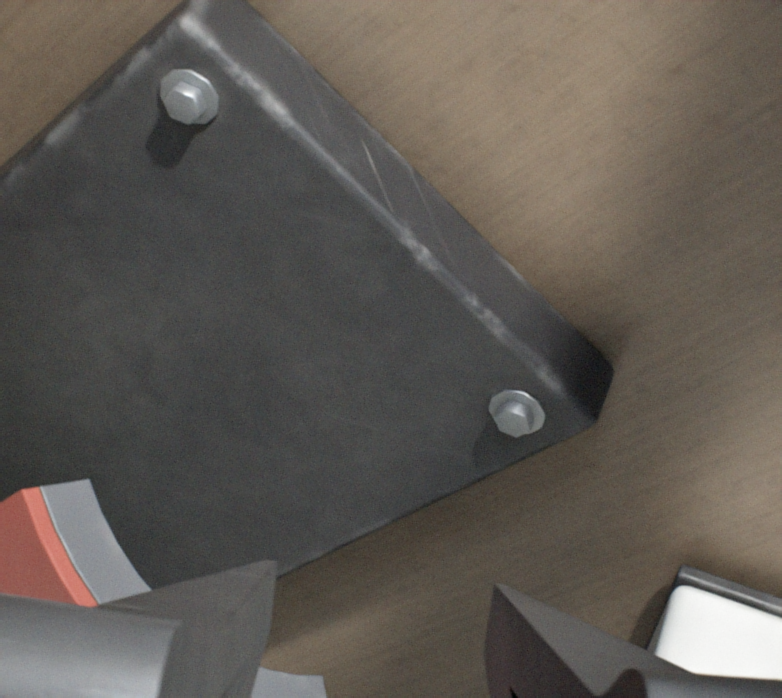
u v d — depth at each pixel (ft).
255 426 2.020
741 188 1.688
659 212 1.741
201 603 0.636
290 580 2.375
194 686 0.559
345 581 2.336
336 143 1.725
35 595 1.356
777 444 1.905
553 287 1.855
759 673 1.962
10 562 1.364
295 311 1.866
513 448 1.901
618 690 0.540
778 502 1.965
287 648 2.491
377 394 1.914
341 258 1.790
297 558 2.169
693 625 1.997
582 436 1.996
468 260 1.795
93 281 1.940
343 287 1.818
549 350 1.828
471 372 1.842
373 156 1.756
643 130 1.679
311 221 1.768
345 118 1.750
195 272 1.876
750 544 2.028
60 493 1.358
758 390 1.860
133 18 1.791
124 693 0.493
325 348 1.891
